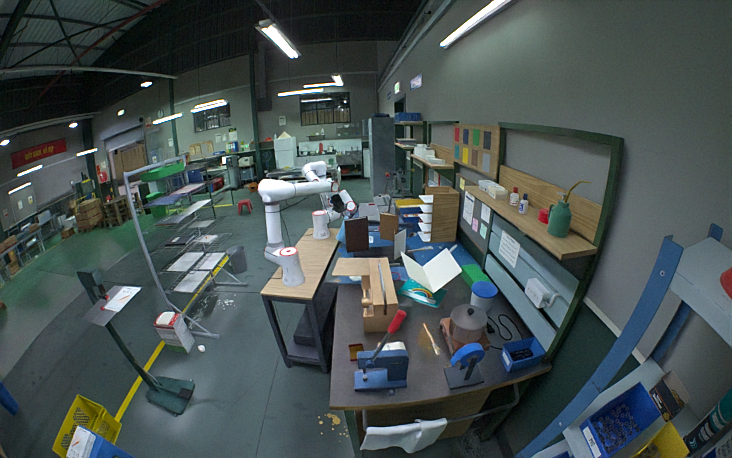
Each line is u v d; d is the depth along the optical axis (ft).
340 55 21.890
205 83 21.694
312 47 21.371
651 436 0.447
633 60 1.062
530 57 2.627
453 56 5.285
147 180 4.807
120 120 21.550
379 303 3.299
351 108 24.096
